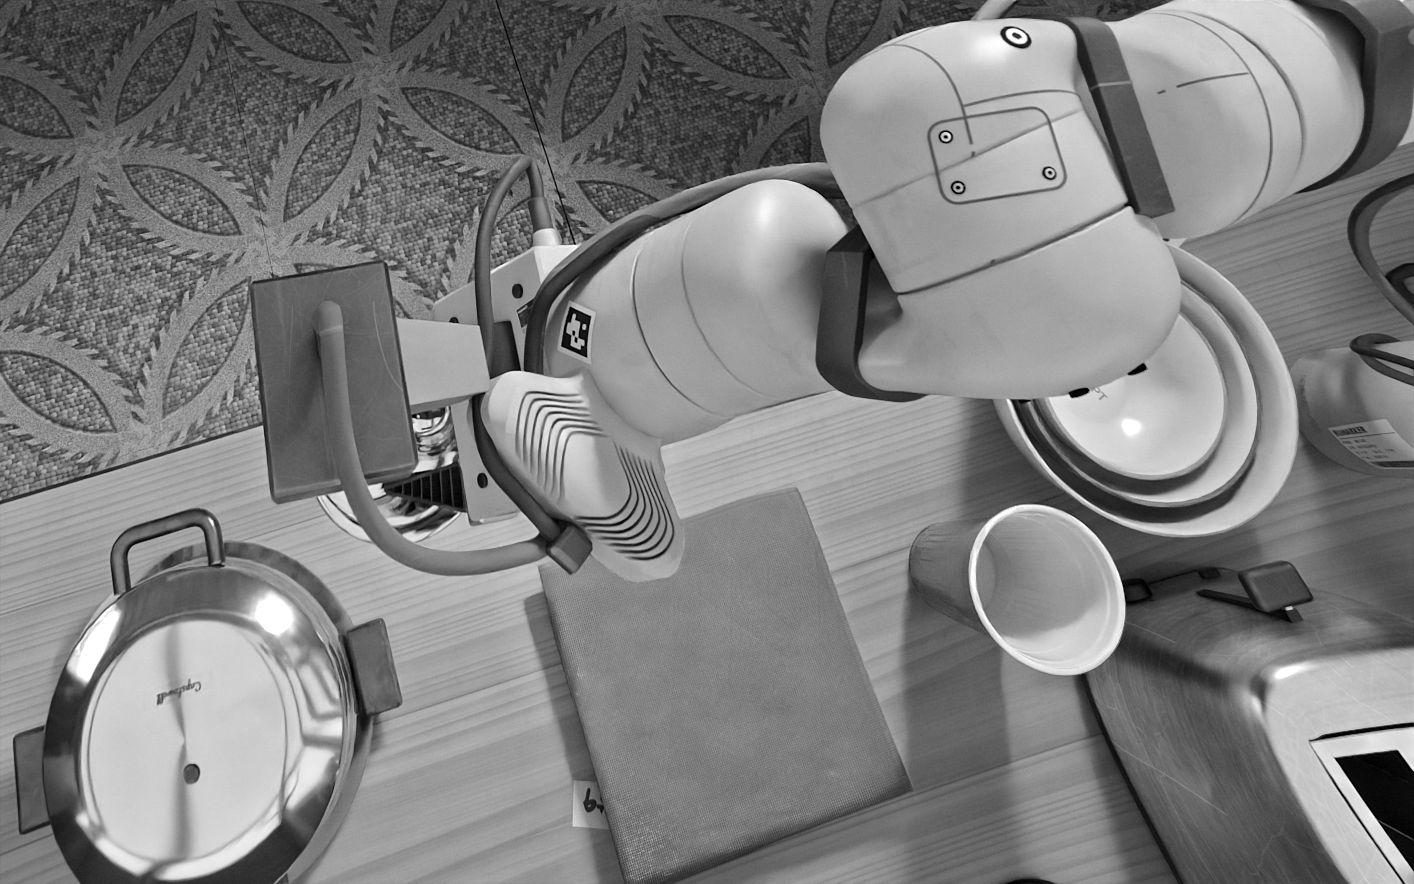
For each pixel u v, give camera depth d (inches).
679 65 71.57
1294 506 34.73
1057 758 32.19
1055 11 72.77
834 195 15.38
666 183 68.51
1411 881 25.46
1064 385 11.26
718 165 68.93
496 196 17.77
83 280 66.61
